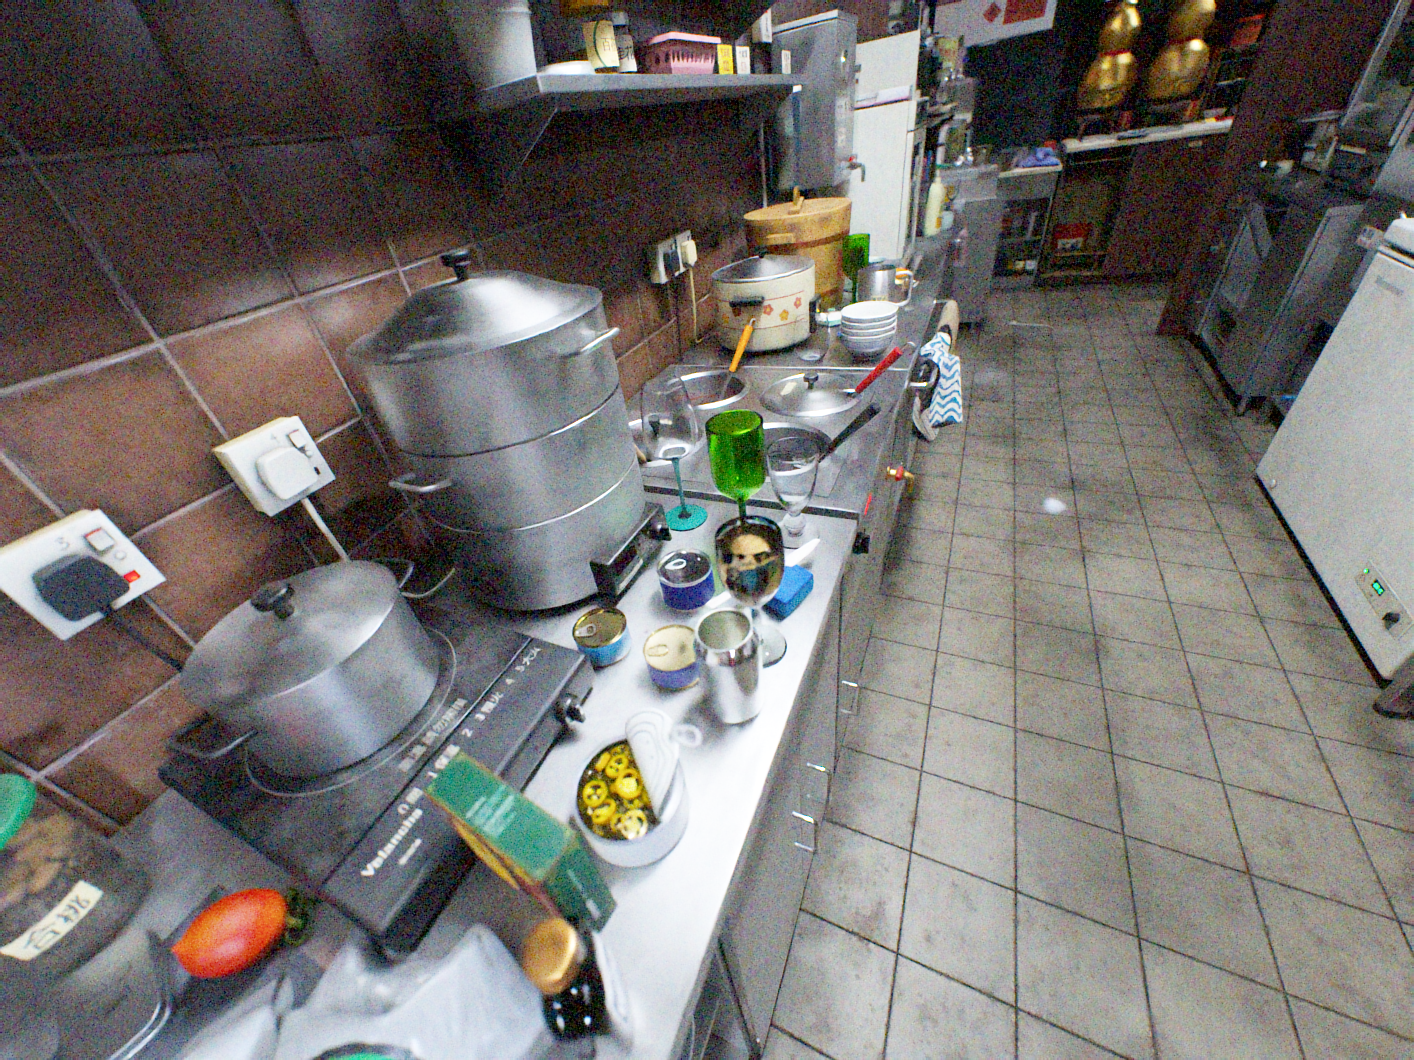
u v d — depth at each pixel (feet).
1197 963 3.186
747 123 5.392
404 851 1.466
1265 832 3.653
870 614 4.846
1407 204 5.364
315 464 2.161
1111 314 11.408
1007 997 3.193
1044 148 12.355
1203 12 10.489
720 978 2.129
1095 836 3.786
